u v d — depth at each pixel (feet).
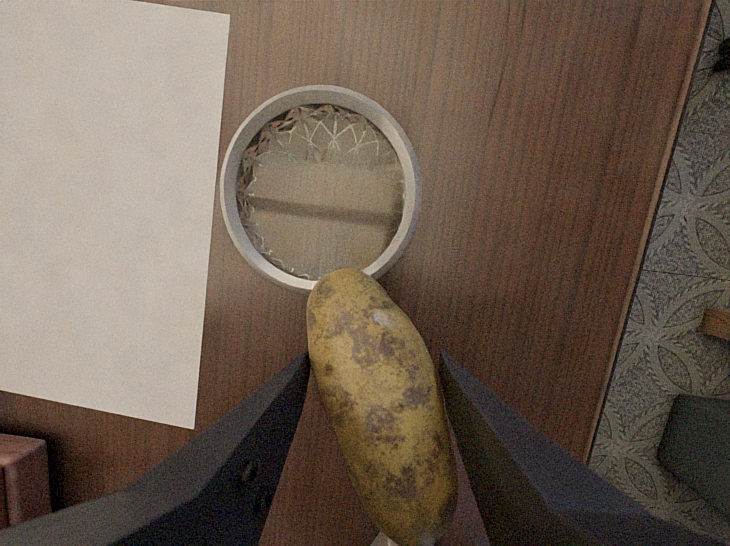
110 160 0.572
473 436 0.233
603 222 0.530
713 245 2.760
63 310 0.627
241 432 0.205
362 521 0.657
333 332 0.303
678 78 0.488
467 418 0.243
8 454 0.593
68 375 0.650
